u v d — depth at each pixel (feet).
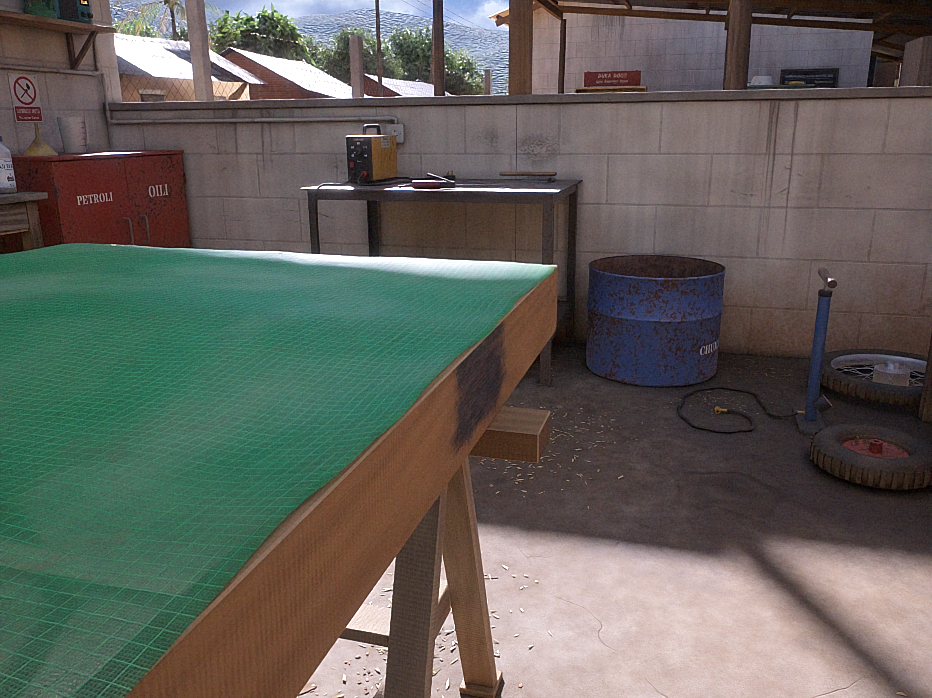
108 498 1.934
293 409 2.552
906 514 7.039
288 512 1.757
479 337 3.205
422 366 2.882
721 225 11.537
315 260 5.157
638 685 4.931
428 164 12.544
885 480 7.378
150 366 3.011
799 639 5.354
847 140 10.766
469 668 4.805
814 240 11.234
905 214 10.814
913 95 10.360
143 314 3.713
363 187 10.793
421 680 3.462
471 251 12.741
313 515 1.817
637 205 11.799
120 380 2.859
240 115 13.239
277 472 2.039
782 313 11.634
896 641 5.324
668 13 35.063
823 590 5.911
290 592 1.733
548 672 5.055
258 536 1.662
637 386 10.532
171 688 1.337
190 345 3.251
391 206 12.919
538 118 11.860
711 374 10.768
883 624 5.505
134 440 2.306
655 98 11.269
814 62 37.494
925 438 8.718
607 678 4.995
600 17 39.629
